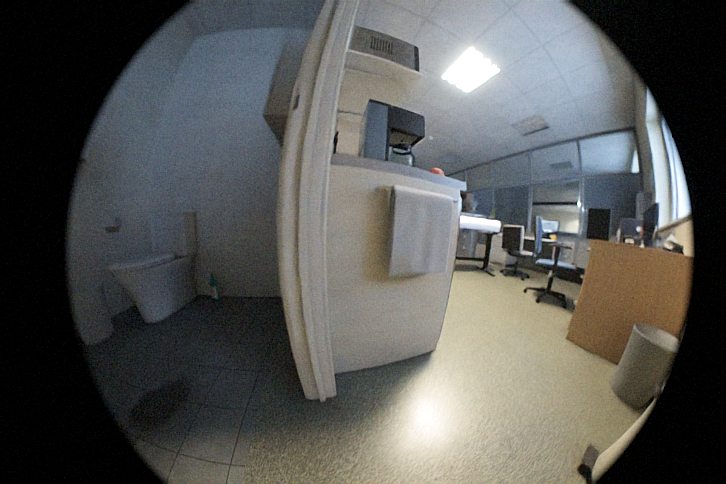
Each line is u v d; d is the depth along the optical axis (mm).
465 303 1342
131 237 507
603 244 481
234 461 159
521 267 2977
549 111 1308
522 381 473
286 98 460
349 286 548
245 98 824
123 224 422
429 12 601
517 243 2005
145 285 436
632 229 567
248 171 996
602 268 486
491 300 1382
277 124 533
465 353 726
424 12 610
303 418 369
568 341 623
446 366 650
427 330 718
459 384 536
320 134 325
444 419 389
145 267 432
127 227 462
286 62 407
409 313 658
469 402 441
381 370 637
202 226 926
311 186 345
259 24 549
